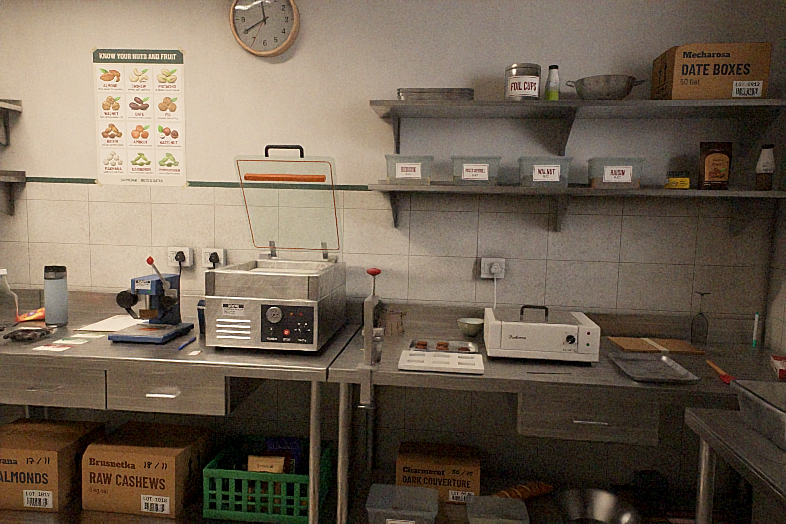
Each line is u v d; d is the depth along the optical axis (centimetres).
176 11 244.8
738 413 150.1
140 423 237.4
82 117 254.0
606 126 230.5
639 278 234.9
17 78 255.4
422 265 244.1
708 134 226.7
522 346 192.5
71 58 251.8
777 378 183.6
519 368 185.4
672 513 221.7
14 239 263.1
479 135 236.2
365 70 238.6
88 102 253.0
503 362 192.1
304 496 223.7
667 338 234.4
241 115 246.2
